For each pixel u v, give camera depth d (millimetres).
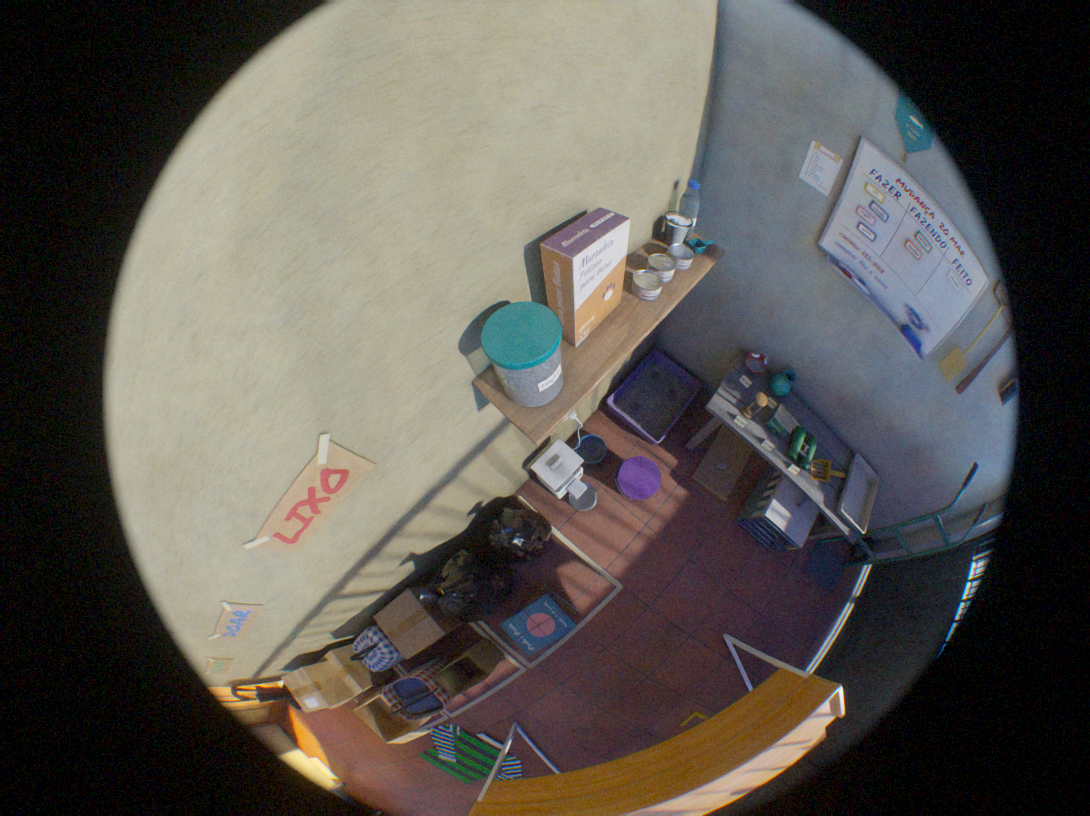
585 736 771
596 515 1363
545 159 372
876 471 808
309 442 357
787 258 731
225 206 92
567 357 634
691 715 768
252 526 290
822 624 864
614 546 1289
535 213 446
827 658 666
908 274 345
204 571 164
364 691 741
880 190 277
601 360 627
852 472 821
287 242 186
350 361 356
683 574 1191
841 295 632
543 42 185
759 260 831
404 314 389
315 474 392
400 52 109
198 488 168
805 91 237
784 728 200
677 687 888
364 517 585
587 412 1500
